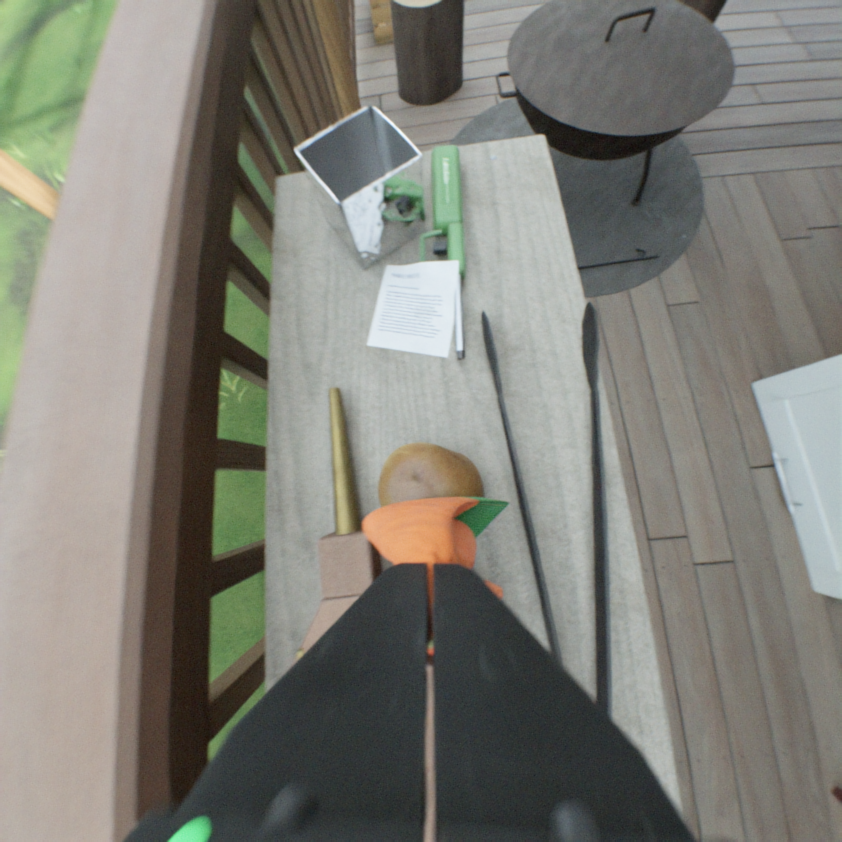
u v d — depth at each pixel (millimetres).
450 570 97
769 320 1092
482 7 1566
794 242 1143
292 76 637
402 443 287
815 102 1263
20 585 172
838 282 1096
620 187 1256
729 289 1130
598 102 814
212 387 304
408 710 50
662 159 1266
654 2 877
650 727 225
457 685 55
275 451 297
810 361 1050
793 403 929
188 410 271
